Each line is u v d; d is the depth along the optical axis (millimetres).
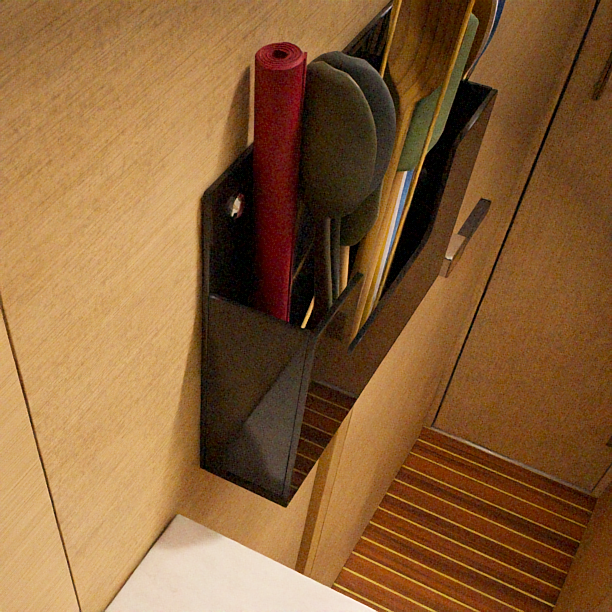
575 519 1967
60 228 339
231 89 416
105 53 314
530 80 1128
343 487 1308
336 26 497
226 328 506
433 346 1518
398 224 645
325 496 1179
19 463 397
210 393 565
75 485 464
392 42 527
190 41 362
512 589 1862
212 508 739
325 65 411
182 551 624
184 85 374
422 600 1848
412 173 617
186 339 510
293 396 521
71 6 286
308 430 567
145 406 501
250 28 404
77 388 414
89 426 446
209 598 602
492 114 992
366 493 1636
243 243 505
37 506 434
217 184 439
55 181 322
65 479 449
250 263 530
